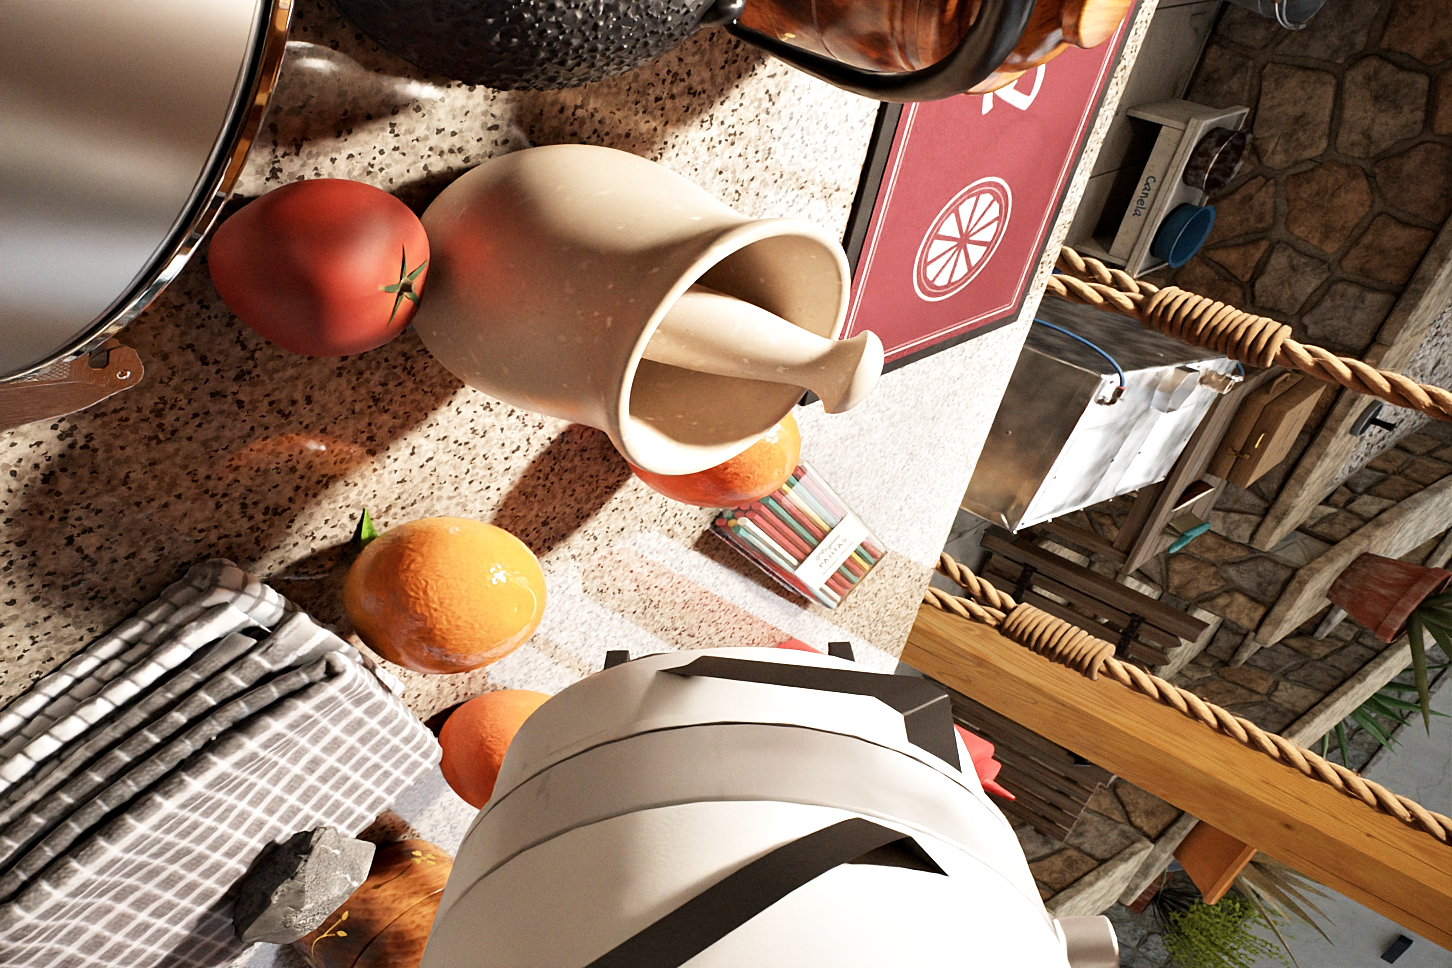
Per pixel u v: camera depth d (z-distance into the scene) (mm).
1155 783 2409
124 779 437
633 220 412
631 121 508
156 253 206
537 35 355
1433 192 2953
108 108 181
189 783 437
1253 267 3284
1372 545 3826
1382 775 9557
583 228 411
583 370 413
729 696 204
